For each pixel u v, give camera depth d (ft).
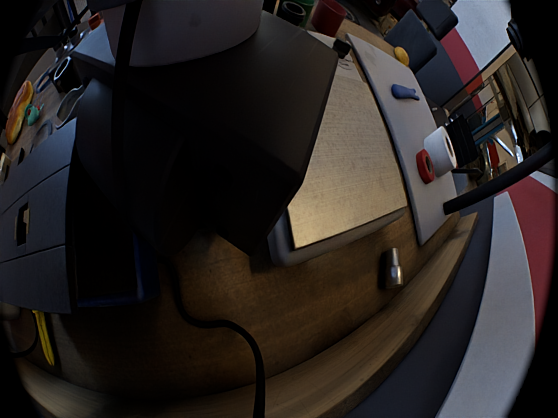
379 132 0.662
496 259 0.244
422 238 0.834
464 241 0.723
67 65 0.316
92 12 1.202
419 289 0.648
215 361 0.500
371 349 0.473
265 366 0.538
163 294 0.501
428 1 1.497
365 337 0.559
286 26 0.177
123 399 0.330
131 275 0.327
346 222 0.515
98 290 0.190
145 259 0.417
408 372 0.345
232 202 0.164
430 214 0.914
